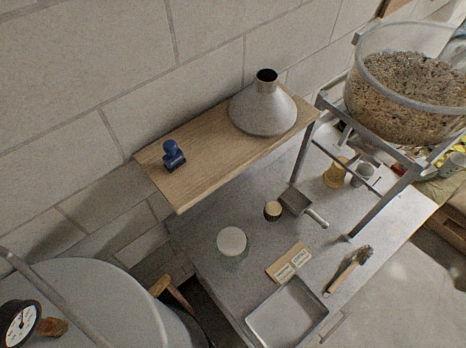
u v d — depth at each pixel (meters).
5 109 0.483
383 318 1.812
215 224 1.203
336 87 1.314
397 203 1.237
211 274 1.096
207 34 0.647
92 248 0.929
